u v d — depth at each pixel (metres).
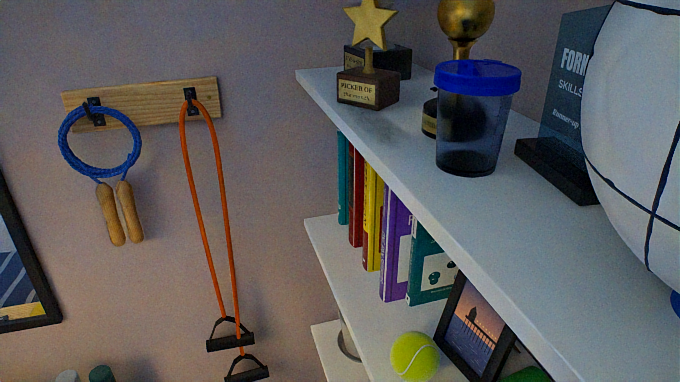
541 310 0.243
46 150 0.744
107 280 0.896
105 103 0.724
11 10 0.635
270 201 0.925
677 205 0.153
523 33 0.525
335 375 0.953
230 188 0.884
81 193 0.797
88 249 0.852
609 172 0.188
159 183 0.834
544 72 0.502
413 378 0.538
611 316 0.237
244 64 0.779
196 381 1.104
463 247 0.298
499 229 0.317
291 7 0.758
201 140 0.820
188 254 0.925
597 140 0.192
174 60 0.741
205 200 0.879
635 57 0.163
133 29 0.700
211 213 0.897
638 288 0.257
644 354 0.213
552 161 0.379
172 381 1.080
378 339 0.635
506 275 0.271
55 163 0.759
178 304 0.977
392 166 0.415
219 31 0.741
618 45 0.176
